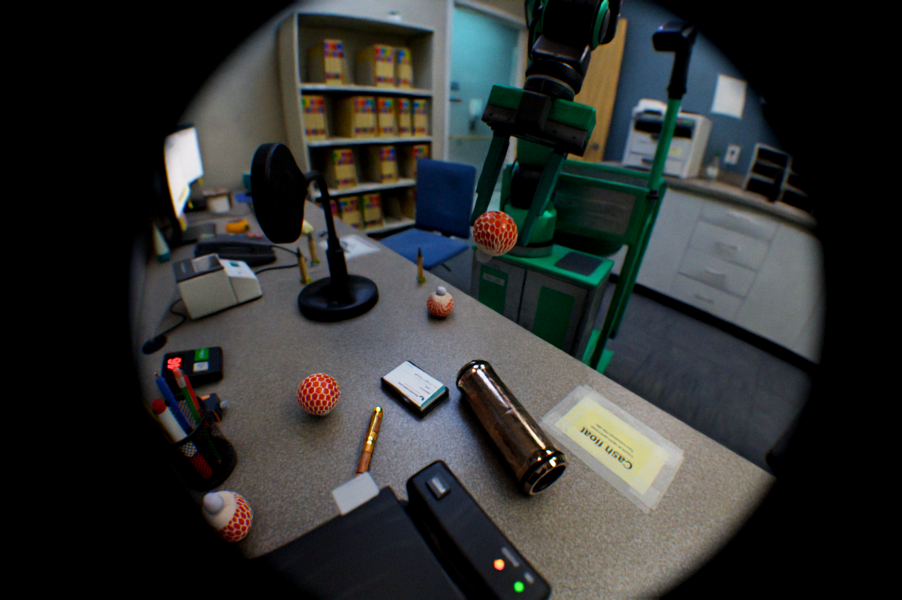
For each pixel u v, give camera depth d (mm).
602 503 355
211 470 333
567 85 328
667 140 745
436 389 478
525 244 396
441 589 177
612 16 345
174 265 604
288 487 344
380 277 824
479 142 4713
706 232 1871
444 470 259
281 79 1594
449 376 529
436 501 235
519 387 517
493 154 382
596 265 880
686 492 363
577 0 289
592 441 432
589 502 356
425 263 1585
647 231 1218
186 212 1295
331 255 678
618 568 289
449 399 486
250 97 1542
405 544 201
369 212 2079
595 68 2366
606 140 2663
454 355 576
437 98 2385
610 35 369
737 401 1452
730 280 1850
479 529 218
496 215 376
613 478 384
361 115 1763
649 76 2215
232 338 570
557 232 1077
